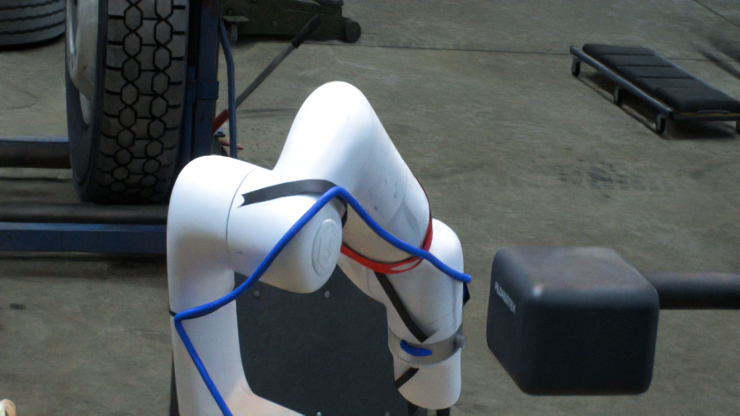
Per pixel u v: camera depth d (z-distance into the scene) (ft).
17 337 18.814
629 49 30.653
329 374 7.605
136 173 20.634
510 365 4.436
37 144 22.672
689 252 23.318
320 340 7.564
